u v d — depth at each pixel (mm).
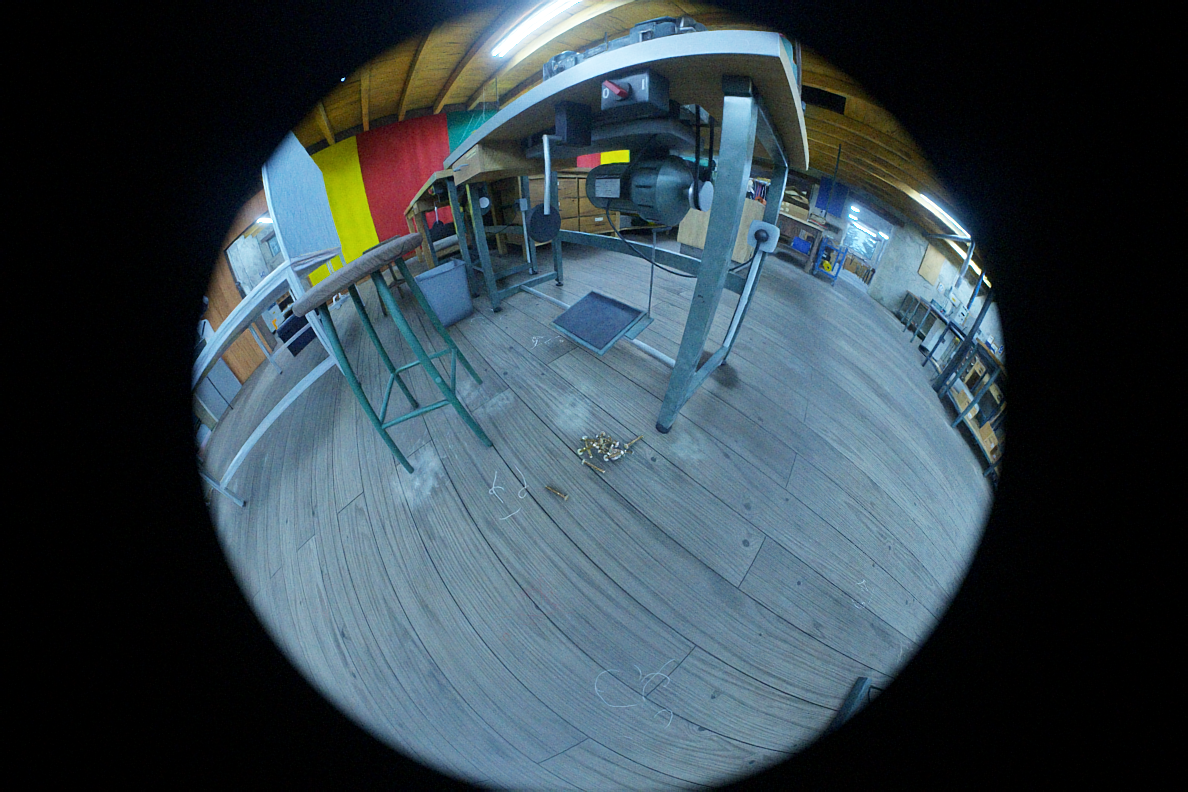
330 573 265
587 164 4005
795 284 1916
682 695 206
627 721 170
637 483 558
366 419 656
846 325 1373
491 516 488
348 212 1553
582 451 598
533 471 575
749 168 188
